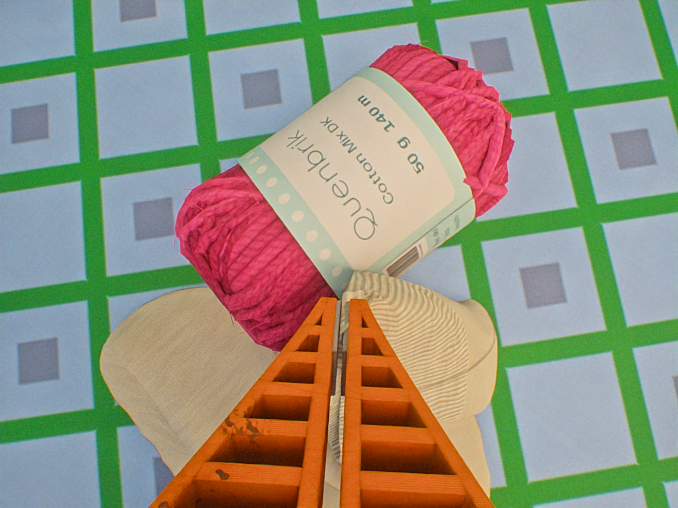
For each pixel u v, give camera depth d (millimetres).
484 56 236
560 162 227
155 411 205
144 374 191
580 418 207
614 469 203
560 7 241
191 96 234
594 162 226
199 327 203
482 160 164
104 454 206
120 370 207
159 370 192
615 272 217
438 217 166
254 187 159
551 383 209
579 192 224
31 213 225
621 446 204
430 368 160
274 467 80
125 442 207
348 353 107
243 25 241
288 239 153
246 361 199
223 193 157
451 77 160
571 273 217
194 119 232
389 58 175
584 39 238
